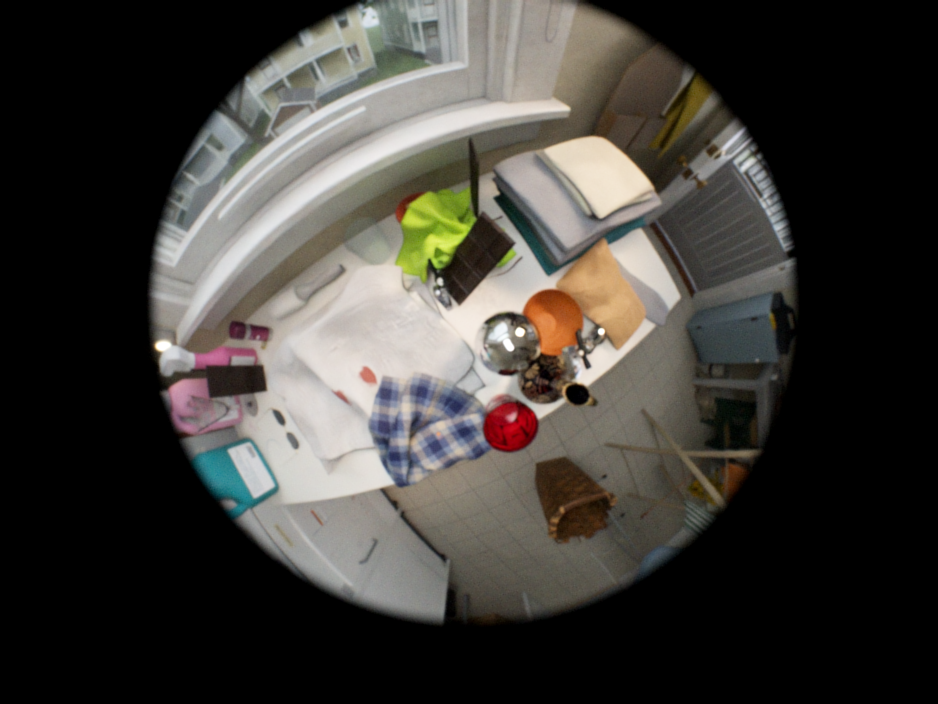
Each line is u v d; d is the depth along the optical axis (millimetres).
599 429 1135
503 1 90
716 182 737
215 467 156
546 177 311
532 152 346
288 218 229
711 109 351
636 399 1168
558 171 298
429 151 319
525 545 922
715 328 933
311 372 345
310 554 292
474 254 327
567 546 895
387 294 327
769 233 478
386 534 697
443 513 1010
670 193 611
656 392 1170
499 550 915
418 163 334
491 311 397
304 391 345
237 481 186
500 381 370
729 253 878
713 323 955
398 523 849
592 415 1159
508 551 910
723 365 1021
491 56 186
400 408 317
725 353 868
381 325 349
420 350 349
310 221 306
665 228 1417
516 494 1046
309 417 317
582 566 804
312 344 319
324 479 313
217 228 188
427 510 1014
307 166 239
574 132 426
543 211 304
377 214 420
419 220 354
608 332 353
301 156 216
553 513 619
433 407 349
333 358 339
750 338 636
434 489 1058
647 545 780
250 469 242
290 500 285
